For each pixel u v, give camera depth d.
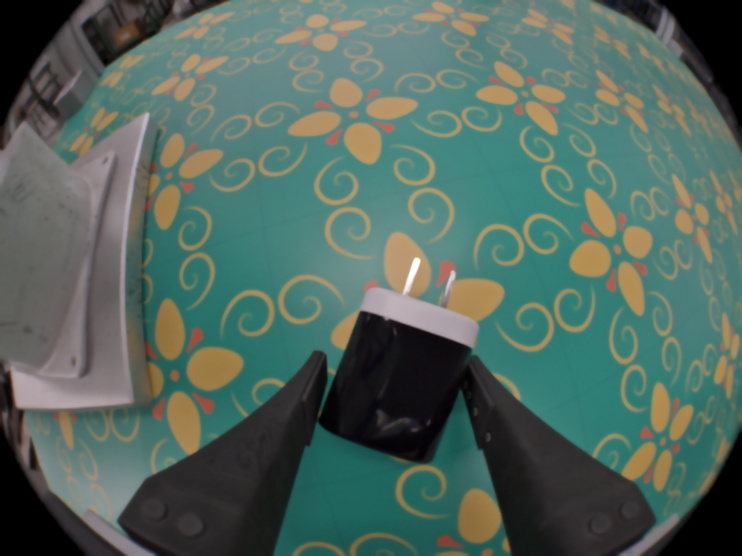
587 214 0.126
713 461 0.069
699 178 0.136
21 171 0.055
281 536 0.089
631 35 0.213
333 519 0.092
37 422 0.096
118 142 0.134
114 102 0.175
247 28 0.187
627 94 0.159
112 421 0.102
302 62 0.163
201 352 0.113
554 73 0.159
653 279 0.114
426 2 0.191
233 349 0.113
